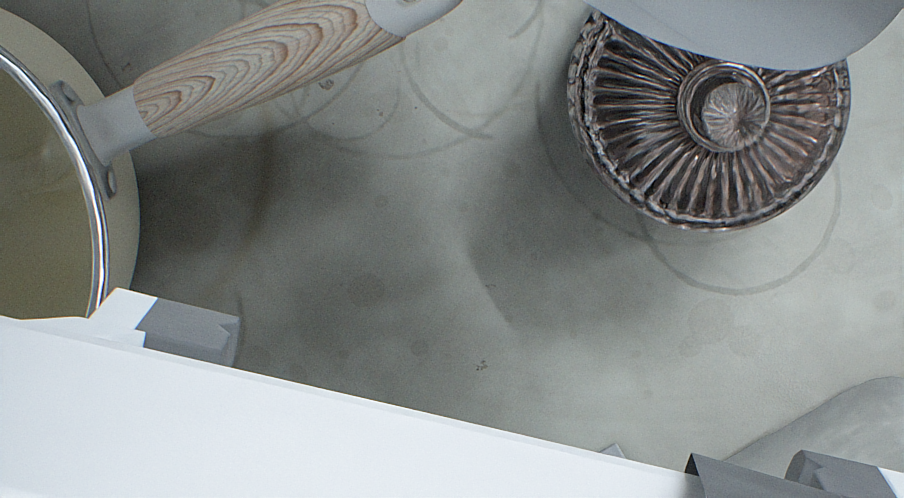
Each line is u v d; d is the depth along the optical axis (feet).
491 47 2.172
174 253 2.253
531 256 2.274
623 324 2.312
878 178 2.251
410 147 2.215
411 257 2.268
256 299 2.280
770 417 2.367
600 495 0.432
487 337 2.312
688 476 0.471
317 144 2.209
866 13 0.996
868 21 1.001
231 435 0.405
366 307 2.290
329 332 2.301
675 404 2.356
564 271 2.283
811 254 2.286
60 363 0.420
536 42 2.172
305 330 2.299
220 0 2.135
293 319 2.292
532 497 0.419
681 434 2.371
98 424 0.390
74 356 0.428
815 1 0.981
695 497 0.449
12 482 0.348
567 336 2.315
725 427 2.370
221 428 0.408
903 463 2.041
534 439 0.468
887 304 2.315
